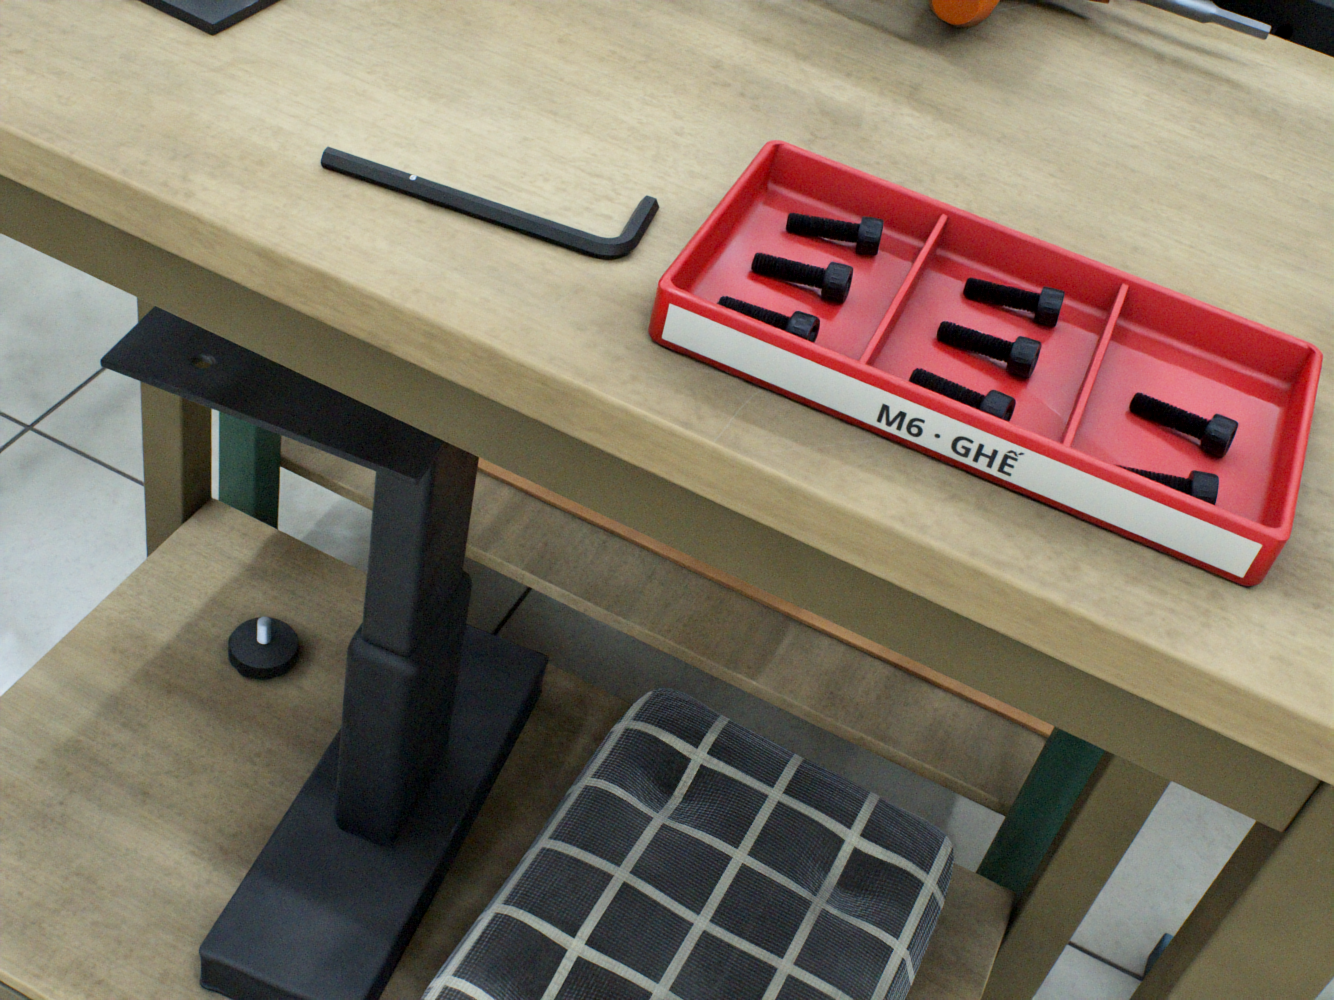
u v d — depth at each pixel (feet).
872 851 2.817
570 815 2.769
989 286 1.472
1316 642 1.256
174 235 1.428
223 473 3.637
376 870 2.732
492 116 1.591
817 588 1.384
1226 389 1.453
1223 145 1.808
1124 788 2.680
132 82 1.525
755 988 2.575
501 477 3.739
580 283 1.422
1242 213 1.708
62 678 3.028
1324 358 1.539
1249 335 1.457
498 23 1.723
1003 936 3.045
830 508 1.285
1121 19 1.995
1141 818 2.701
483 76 1.641
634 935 2.602
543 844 2.725
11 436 4.173
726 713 3.927
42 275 4.643
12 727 2.933
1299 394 1.415
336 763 2.871
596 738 3.142
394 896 2.703
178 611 3.188
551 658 3.955
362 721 2.564
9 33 1.548
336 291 1.383
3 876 2.723
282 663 3.096
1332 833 1.288
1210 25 2.027
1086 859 2.808
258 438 3.530
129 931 2.691
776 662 3.496
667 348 1.378
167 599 3.204
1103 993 3.548
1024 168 1.696
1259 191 1.748
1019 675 1.343
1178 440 1.387
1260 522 1.325
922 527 1.272
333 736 3.040
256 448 3.544
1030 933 2.974
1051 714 1.352
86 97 1.494
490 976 2.525
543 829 2.813
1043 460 1.288
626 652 4.010
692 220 1.522
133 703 3.015
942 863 2.840
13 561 3.882
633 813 2.782
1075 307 1.503
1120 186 1.704
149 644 3.118
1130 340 1.482
